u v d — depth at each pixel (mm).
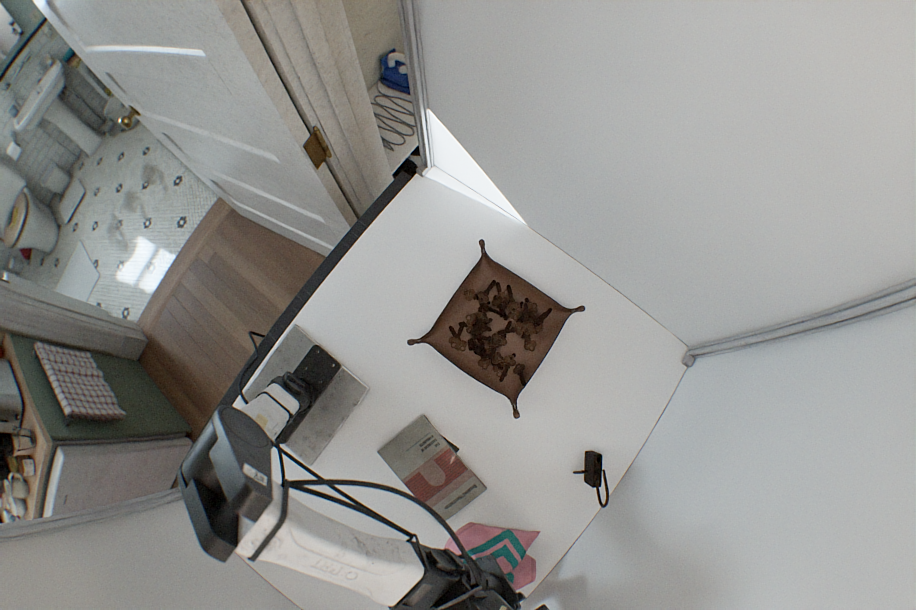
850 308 297
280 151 706
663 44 263
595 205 554
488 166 662
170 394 1509
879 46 104
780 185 286
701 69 257
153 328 1587
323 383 664
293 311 720
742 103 253
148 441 1142
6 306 664
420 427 647
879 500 144
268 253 1685
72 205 1762
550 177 571
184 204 1758
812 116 203
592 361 698
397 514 627
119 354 1392
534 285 733
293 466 644
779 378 397
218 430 273
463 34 409
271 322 1605
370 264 741
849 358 278
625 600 371
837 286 304
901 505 116
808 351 362
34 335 839
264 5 380
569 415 674
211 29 363
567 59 354
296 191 965
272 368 678
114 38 443
